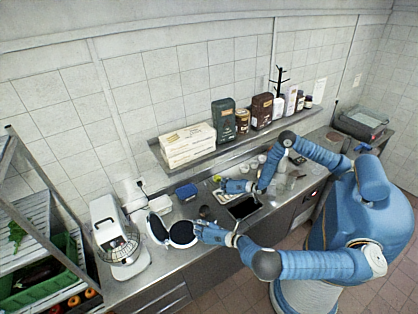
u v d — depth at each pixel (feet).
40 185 3.584
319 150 3.762
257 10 4.173
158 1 3.156
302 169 6.080
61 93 3.081
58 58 2.831
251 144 6.388
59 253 2.795
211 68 4.334
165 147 3.539
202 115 4.843
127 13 3.018
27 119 2.984
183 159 3.837
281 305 5.200
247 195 5.226
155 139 4.434
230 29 4.088
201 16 3.593
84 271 3.667
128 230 4.127
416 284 5.742
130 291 3.614
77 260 3.795
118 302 3.465
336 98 7.846
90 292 4.255
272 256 2.167
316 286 4.150
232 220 4.817
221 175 6.055
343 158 3.723
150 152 4.584
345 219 3.024
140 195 5.043
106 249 3.191
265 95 4.424
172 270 3.927
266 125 4.819
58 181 3.743
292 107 5.115
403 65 7.282
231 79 4.756
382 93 8.297
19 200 3.445
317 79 6.569
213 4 3.642
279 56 5.176
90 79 3.216
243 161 6.508
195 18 3.557
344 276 2.258
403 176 8.682
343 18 5.753
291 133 3.800
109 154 4.068
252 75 5.028
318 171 5.972
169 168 3.805
